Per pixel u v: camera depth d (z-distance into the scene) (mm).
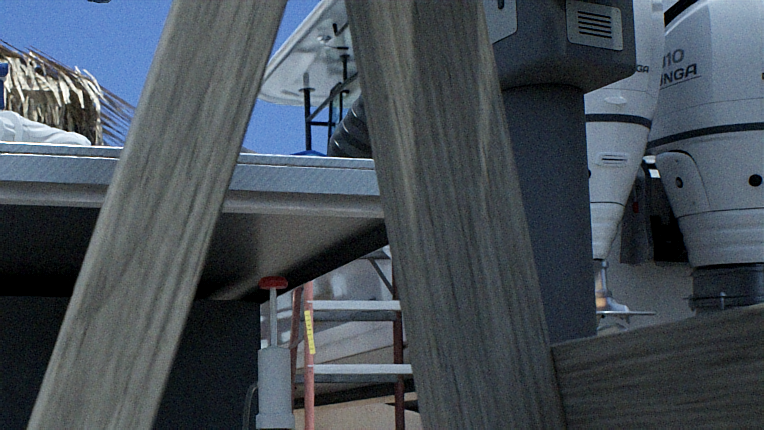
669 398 749
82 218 1741
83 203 1420
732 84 4836
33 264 2139
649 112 4743
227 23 809
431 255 865
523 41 1892
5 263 2126
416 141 875
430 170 874
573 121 1947
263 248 1995
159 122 789
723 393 699
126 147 791
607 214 4693
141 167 782
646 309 5584
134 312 768
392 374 5843
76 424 750
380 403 7293
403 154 872
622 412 801
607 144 4651
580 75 1905
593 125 4646
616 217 4731
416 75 883
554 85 1945
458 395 854
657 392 760
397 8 888
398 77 880
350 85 10521
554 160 1926
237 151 798
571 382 857
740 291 4989
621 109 4637
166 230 780
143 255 774
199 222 785
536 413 864
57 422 748
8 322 2273
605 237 4728
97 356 759
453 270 867
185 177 787
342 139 2354
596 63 1874
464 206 876
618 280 5546
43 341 2282
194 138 793
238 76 805
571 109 1948
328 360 7136
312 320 5349
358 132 2327
